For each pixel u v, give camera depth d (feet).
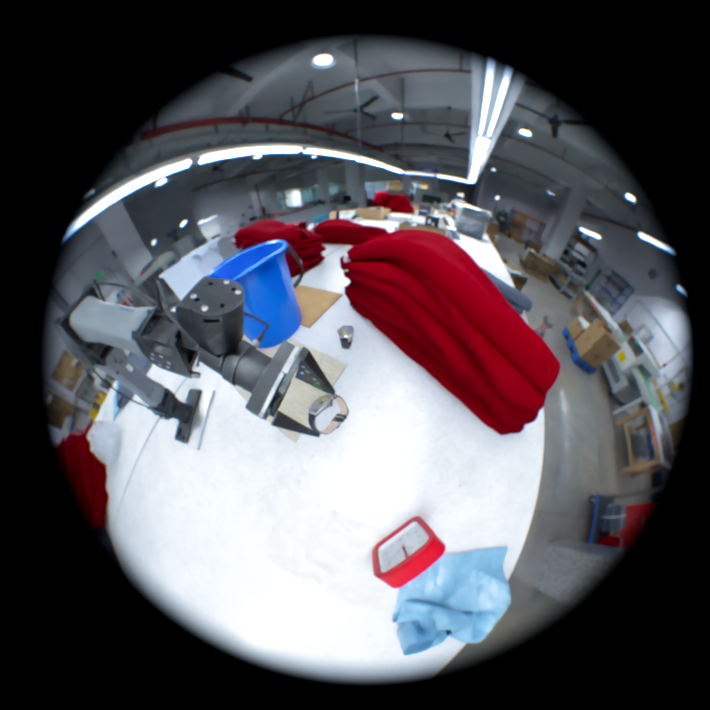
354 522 0.752
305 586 0.419
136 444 0.744
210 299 0.346
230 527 0.607
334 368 1.421
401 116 4.634
